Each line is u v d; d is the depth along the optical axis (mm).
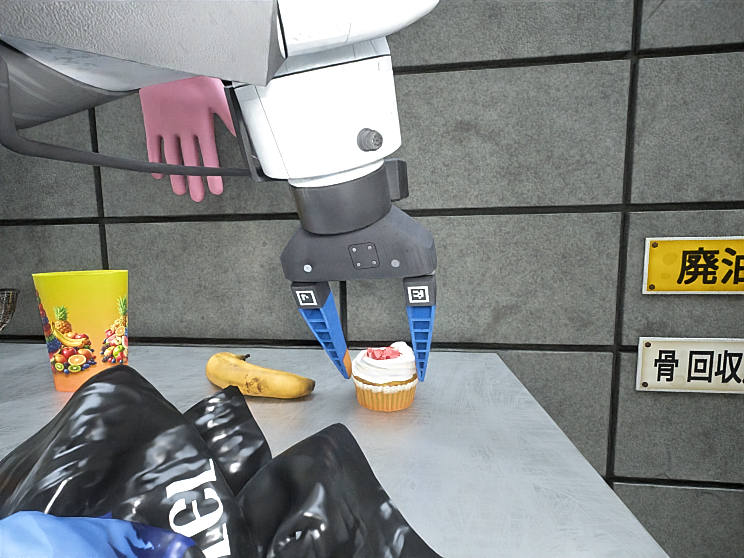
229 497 149
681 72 431
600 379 480
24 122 94
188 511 137
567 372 484
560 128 453
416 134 474
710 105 431
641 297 463
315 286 258
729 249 442
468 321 492
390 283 498
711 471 476
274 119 161
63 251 551
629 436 483
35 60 75
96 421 136
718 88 429
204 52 76
